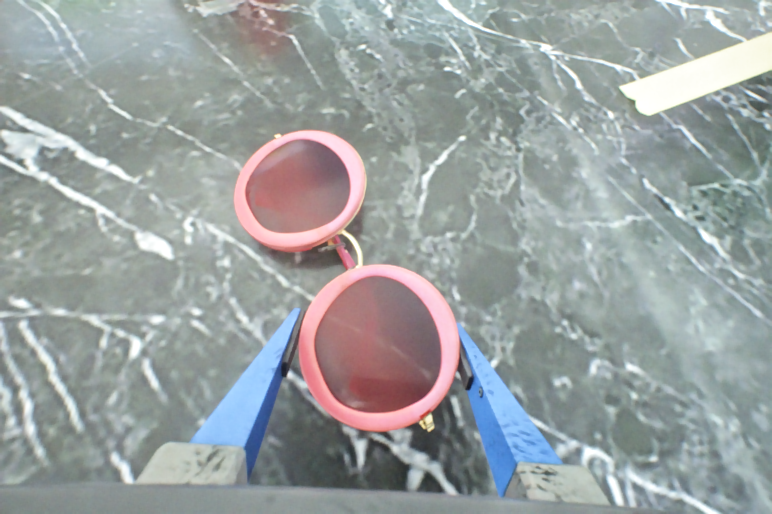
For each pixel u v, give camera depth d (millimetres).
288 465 126
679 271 167
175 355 135
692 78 213
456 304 152
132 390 130
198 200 159
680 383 149
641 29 226
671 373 150
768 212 183
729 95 211
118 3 195
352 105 185
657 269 167
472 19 217
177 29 193
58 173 157
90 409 127
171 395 130
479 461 132
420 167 175
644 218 176
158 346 136
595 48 217
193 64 186
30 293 139
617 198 179
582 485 75
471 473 130
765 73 219
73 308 138
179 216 155
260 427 89
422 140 181
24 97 169
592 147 190
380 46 202
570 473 77
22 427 124
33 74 174
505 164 181
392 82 193
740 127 203
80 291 141
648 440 140
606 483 133
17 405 126
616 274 164
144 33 190
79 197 154
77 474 120
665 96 206
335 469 127
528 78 203
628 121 198
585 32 221
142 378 131
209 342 138
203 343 138
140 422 127
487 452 97
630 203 179
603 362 149
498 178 177
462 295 154
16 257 143
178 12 197
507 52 209
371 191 168
